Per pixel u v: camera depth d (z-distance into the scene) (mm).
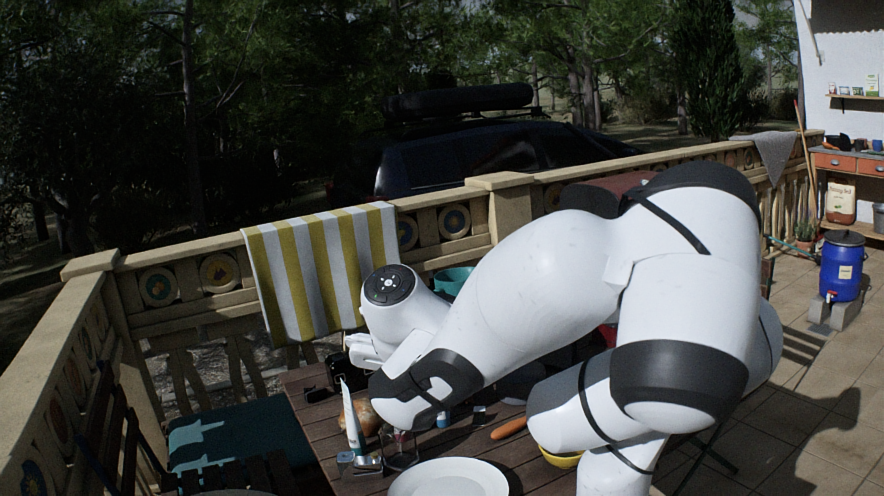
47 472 736
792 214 3884
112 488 867
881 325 2321
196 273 1951
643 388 320
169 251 1881
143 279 1855
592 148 5624
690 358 308
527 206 2506
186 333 1970
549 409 606
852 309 2456
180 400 1994
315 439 1052
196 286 1958
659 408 319
